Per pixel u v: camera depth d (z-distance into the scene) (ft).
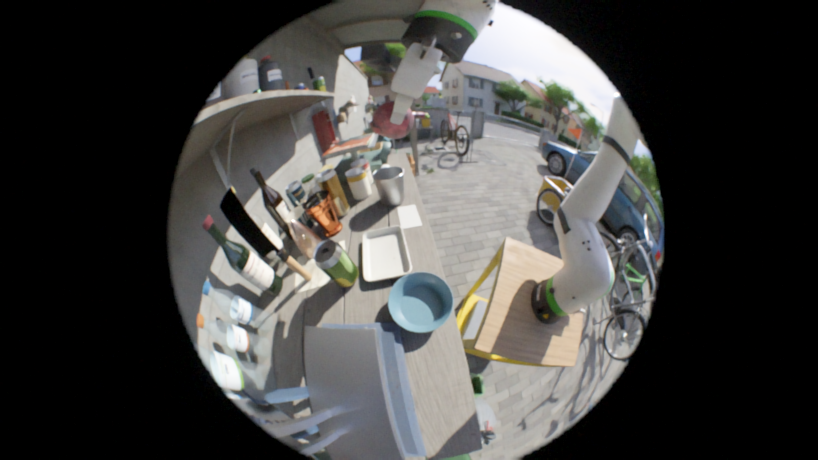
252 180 0.938
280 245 1.111
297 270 0.922
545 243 4.396
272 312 0.824
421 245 1.269
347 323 0.855
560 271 0.834
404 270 1.113
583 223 0.665
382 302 0.964
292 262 0.866
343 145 1.867
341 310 0.917
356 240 1.343
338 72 2.658
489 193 6.489
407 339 0.792
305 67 1.057
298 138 1.745
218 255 0.468
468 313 2.856
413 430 0.309
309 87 1.558
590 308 2.275
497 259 1.847
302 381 0.486
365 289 1.030
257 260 0.757
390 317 0.892
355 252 1.254
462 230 5.060
